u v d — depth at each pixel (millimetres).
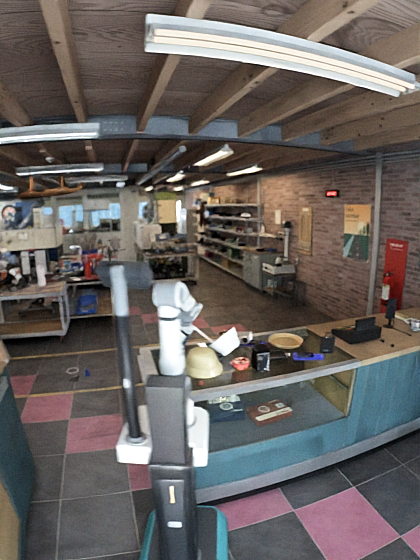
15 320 5001
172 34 1173
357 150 4193
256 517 1834
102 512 1851
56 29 1164
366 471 2138
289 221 6738
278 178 6988
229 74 2276
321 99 2257
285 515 1834
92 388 3415
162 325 1190
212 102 2730
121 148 5270
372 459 2253
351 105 2658
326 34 1276
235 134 3763
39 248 9249
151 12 1385
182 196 15540
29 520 1706
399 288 4054
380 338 2262
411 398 2274
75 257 7331
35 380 3513
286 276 6599
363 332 2199
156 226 8165
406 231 3871
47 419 2816
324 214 5562
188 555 1227
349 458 2232
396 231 4037
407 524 1617
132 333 5017
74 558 1489
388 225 4164
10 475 1647
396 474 2058
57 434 2615
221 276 9026
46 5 969
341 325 2558
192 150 5783
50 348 4405
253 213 8405
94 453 2418
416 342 2148
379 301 4463
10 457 1718
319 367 1890
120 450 1175
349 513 1788
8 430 1785
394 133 3527
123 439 1212
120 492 2038
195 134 3543
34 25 1349
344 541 1586
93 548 1574
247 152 4958
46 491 1973
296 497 1976
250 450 1884
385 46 1526
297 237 6502
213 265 10695
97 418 2889
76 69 1832
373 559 1429
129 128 3408
